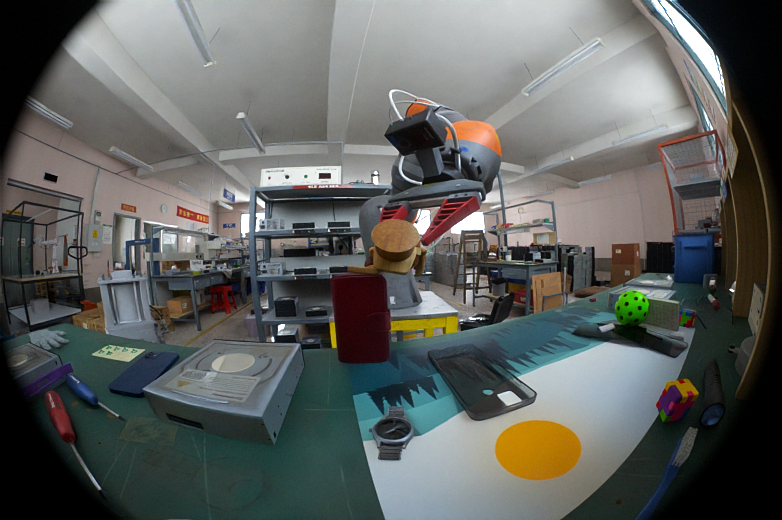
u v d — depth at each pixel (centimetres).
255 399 15.2
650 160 311.5
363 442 14.7
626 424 8.4
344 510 7.2
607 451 6.9
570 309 45.4
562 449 9.5
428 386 23.9
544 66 169.2
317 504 7.5
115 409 8.4
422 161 29.2
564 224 702.8
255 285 133.7
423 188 31.0
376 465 11.9
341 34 129.3
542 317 43.9
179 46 94.4
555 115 274.1
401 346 37.2
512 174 554.0
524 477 8.2
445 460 11.9
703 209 187.1
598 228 558.8
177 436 10.0
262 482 8.5
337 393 22.9
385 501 8.2
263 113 278.6
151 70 103.1
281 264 141.6
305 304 177.5
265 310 308.6
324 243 313.9
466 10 112.1
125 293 95.6
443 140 25.6
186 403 11.9
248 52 147.2
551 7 75.9
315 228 143.2
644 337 19.5
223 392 15.1
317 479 10.0
